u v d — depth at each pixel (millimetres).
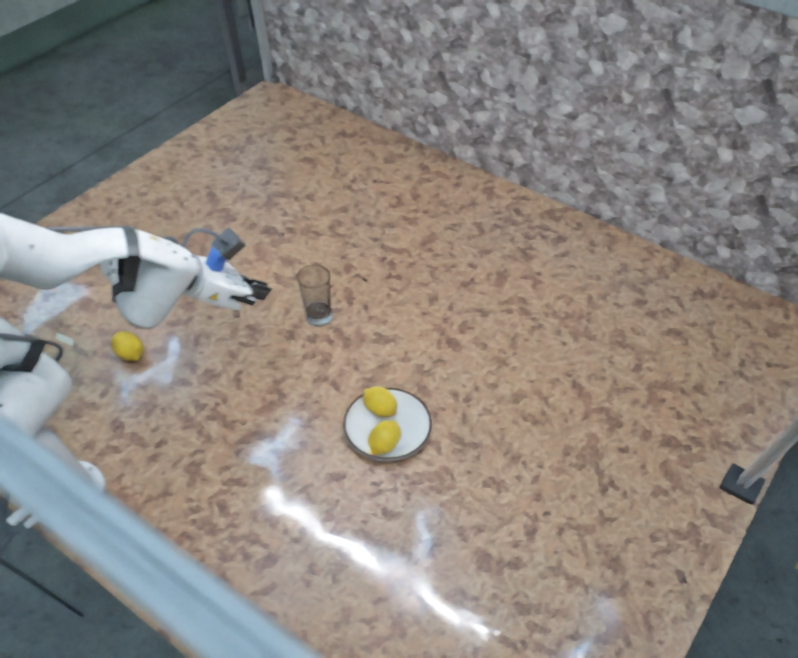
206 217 1686
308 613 1130
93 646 1775
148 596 226
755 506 1251
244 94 1995
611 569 1179
